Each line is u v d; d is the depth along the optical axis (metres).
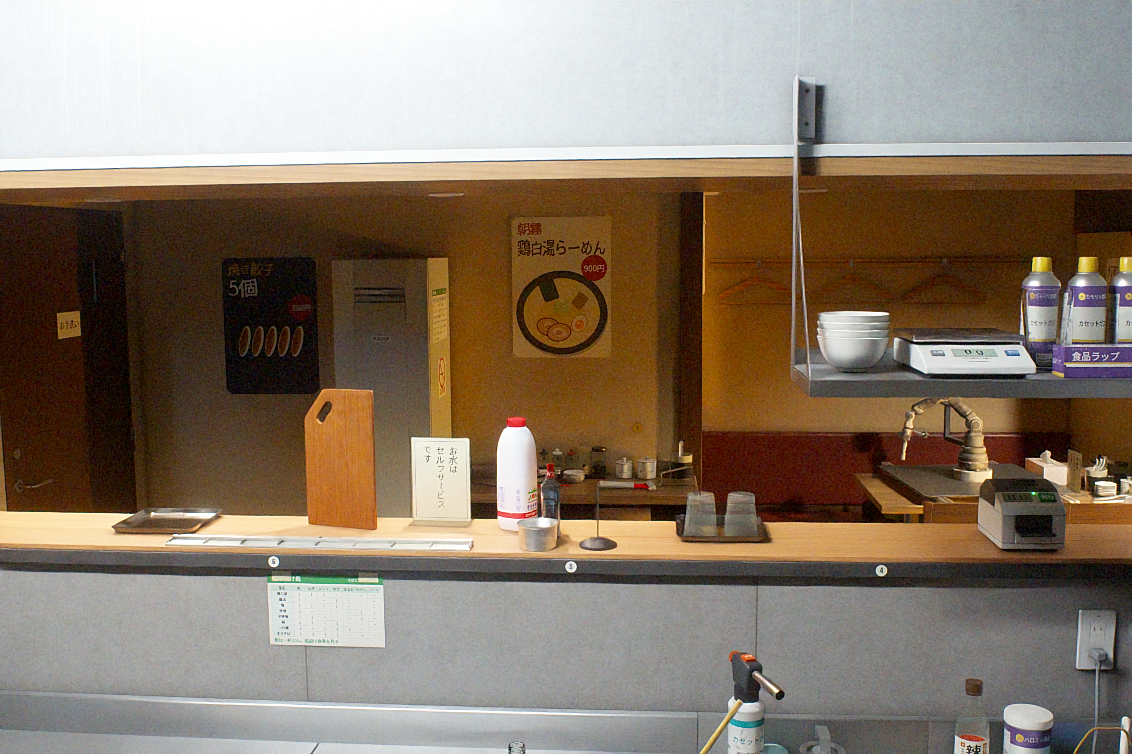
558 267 4.687
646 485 4.478
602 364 4.719
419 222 4.714
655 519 4.735
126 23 2.145
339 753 2.146
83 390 4.374
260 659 2.269
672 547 2.215
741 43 2.057
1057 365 1.854
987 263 5.739
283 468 4.884
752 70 2.061
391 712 2.234
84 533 2.351
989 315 5.784
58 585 2.287
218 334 4.840
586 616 2.203
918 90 2.040
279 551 2.228
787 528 2.356
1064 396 1.808
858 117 2.055
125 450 4.728
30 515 2.515
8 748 2.160
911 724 2.151
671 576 2.180
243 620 2.263
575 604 2.202
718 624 2.184
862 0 2.031
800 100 2.037
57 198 2.586
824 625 2.167
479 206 4.686
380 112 2.125
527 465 2.340
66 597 2.289
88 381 4.414
